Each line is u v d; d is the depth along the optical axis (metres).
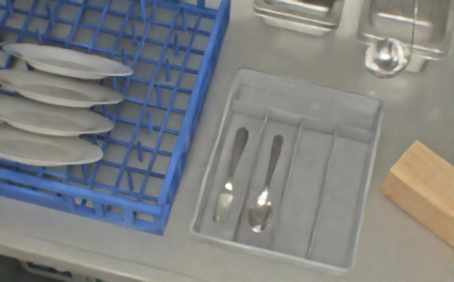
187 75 1.700
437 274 1.525
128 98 1.648
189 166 1.604
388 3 1.734
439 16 1.706
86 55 1.684
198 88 1.569
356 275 1.517
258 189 1.585
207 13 1.750
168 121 1.648
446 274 1.525
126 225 1.531
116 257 1.496
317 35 1.749
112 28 1.745
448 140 1.656
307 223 1.557
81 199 1.563
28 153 1.474
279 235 1.543
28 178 1.468
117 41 1.709
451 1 1.658
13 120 1.440
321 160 1.619
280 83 1.662
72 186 1.465
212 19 1.763
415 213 1.555
